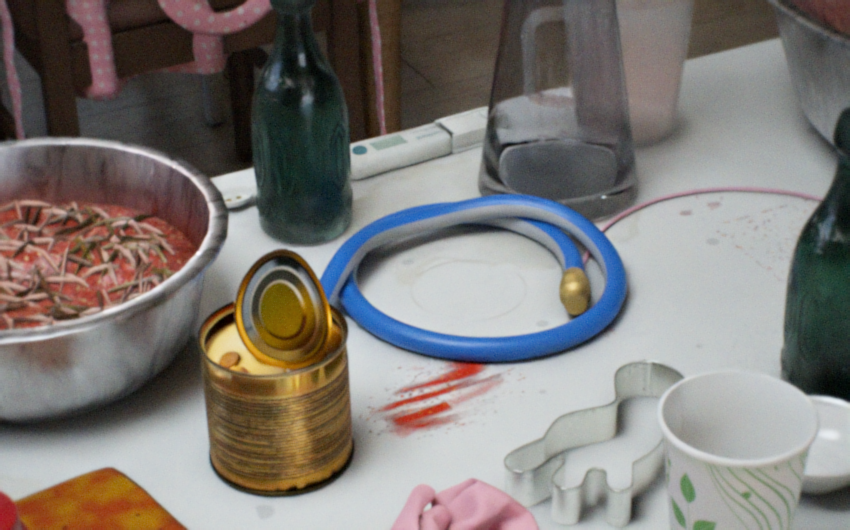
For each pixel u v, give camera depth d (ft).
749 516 3.150
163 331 3.805
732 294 4.185
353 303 4.104
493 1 11.653
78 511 3.541
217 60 8.140
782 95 5.000
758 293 4.186
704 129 4.848
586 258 4.309
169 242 4.092
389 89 9.043
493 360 3.969
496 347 3.953
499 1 11.651
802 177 4.623
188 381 3.954
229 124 10.347
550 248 4.322
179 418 3.844
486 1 11.656
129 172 4.213
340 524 3.546
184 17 7.679
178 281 3.727
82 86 7.956
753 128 4.846
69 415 3.817
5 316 3.766
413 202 4.567
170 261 3.979
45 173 4.257
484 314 4.142
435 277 4.276
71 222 4.188
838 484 3.505
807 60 4.477
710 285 4.219
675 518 3.242
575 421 3.693
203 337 3.611
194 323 3.974
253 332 3.472
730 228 4.426
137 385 3.842
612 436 3.748
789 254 4.322
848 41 4.232
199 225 4.061
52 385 3.706
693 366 3.954
